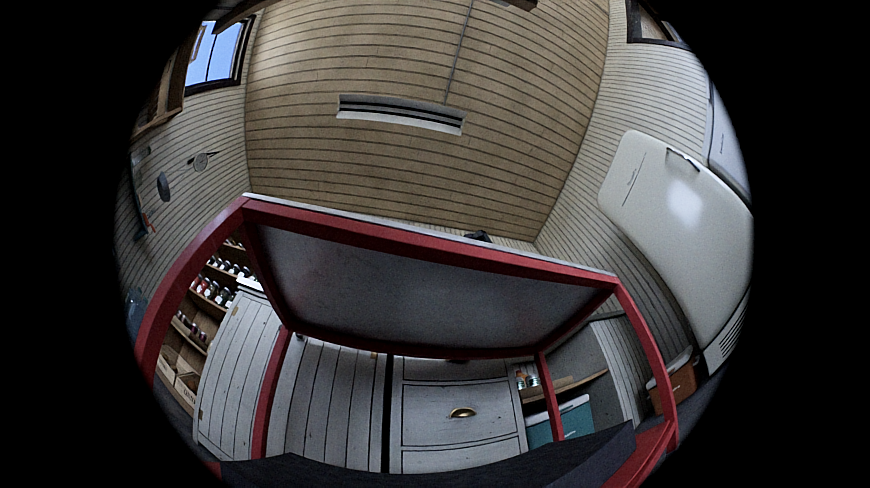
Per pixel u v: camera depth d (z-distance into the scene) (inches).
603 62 42.43
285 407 14.23
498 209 96.38
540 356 25.52
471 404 21.34
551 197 92.42
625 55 27.47
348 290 15.90
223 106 36.92
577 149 74.87
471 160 81.01
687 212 14.44
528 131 71.99
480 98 64.37
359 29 42.51
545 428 20.90
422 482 7.05
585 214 71.84
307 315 18.97
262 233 11.89
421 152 78.44
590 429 18.46
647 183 25.16
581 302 19.63
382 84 59.66
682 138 18.44
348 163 79.37
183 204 31.42
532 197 92.18
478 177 85.95
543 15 34.69
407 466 12.76
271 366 14.21
